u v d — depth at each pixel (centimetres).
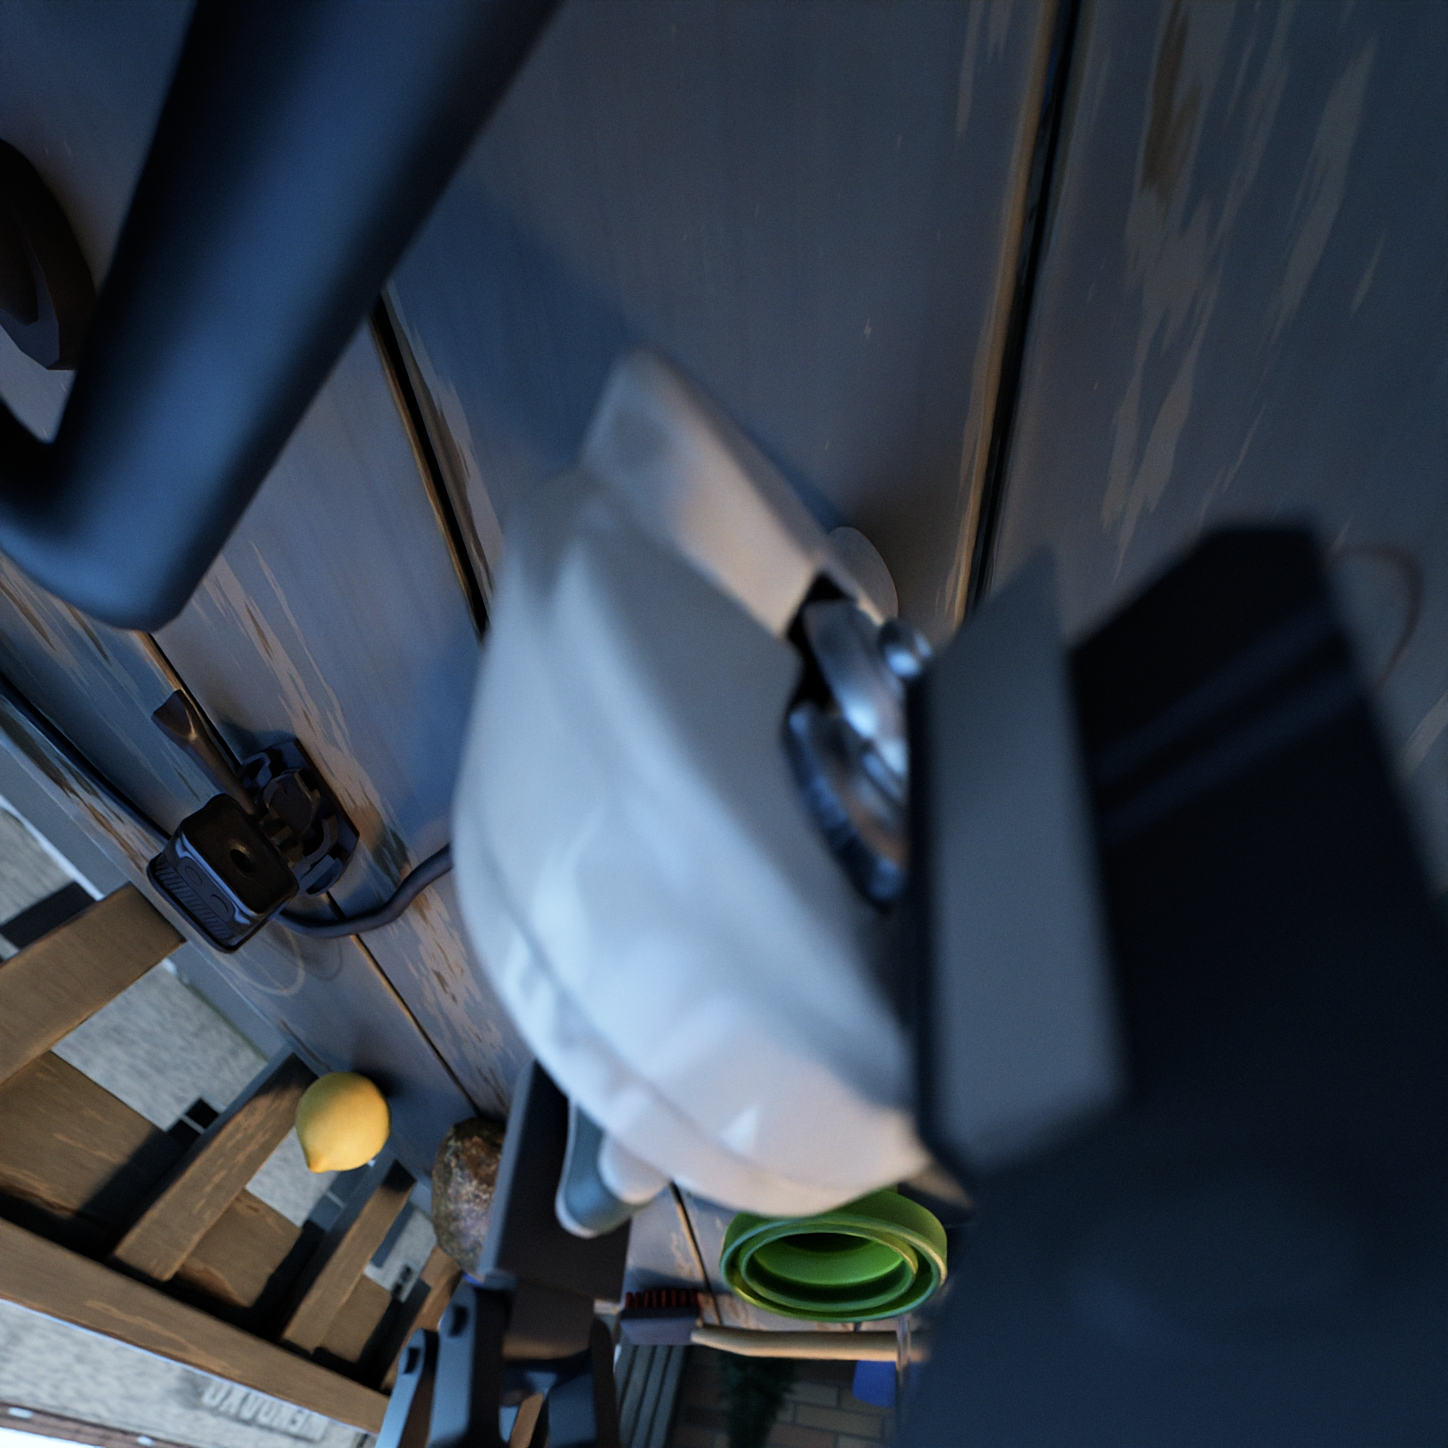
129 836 23.7
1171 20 7.2
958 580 11.4
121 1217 32.4
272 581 14.9
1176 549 10.4
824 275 9.2
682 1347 144.9
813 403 10.2
